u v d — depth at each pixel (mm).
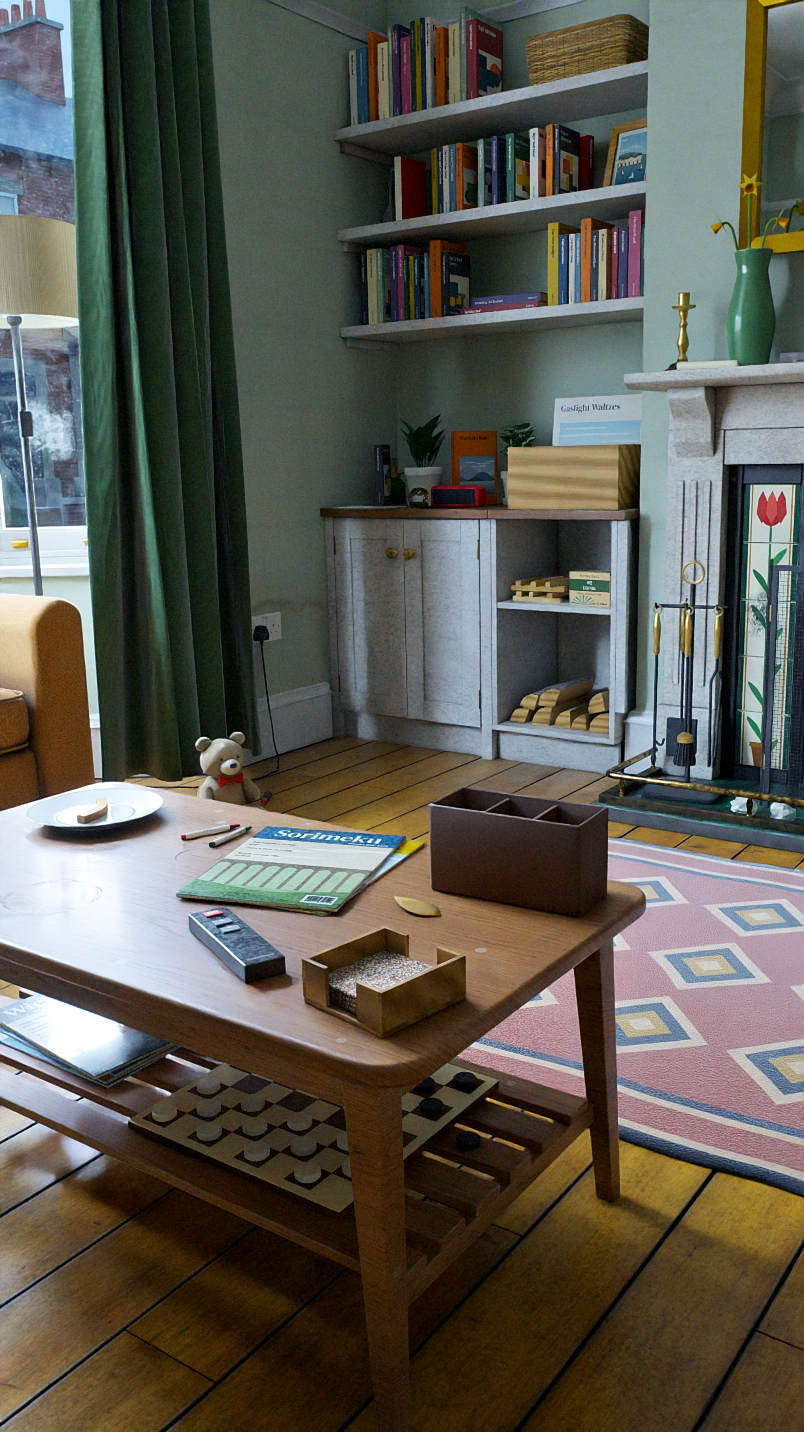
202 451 3260
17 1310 1372
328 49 3756
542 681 3944
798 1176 1573
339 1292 1388
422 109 3681
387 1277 1131
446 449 4156
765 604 3221
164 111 3052
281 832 1694
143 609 3278
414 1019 1132
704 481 3194
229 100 3440
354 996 1137
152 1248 1474
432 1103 1464
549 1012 2050
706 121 3092
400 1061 1063
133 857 1628
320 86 3744
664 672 3371
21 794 2721
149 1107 1488
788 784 3271
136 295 3090
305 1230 1263
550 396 3888
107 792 1889
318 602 4008
